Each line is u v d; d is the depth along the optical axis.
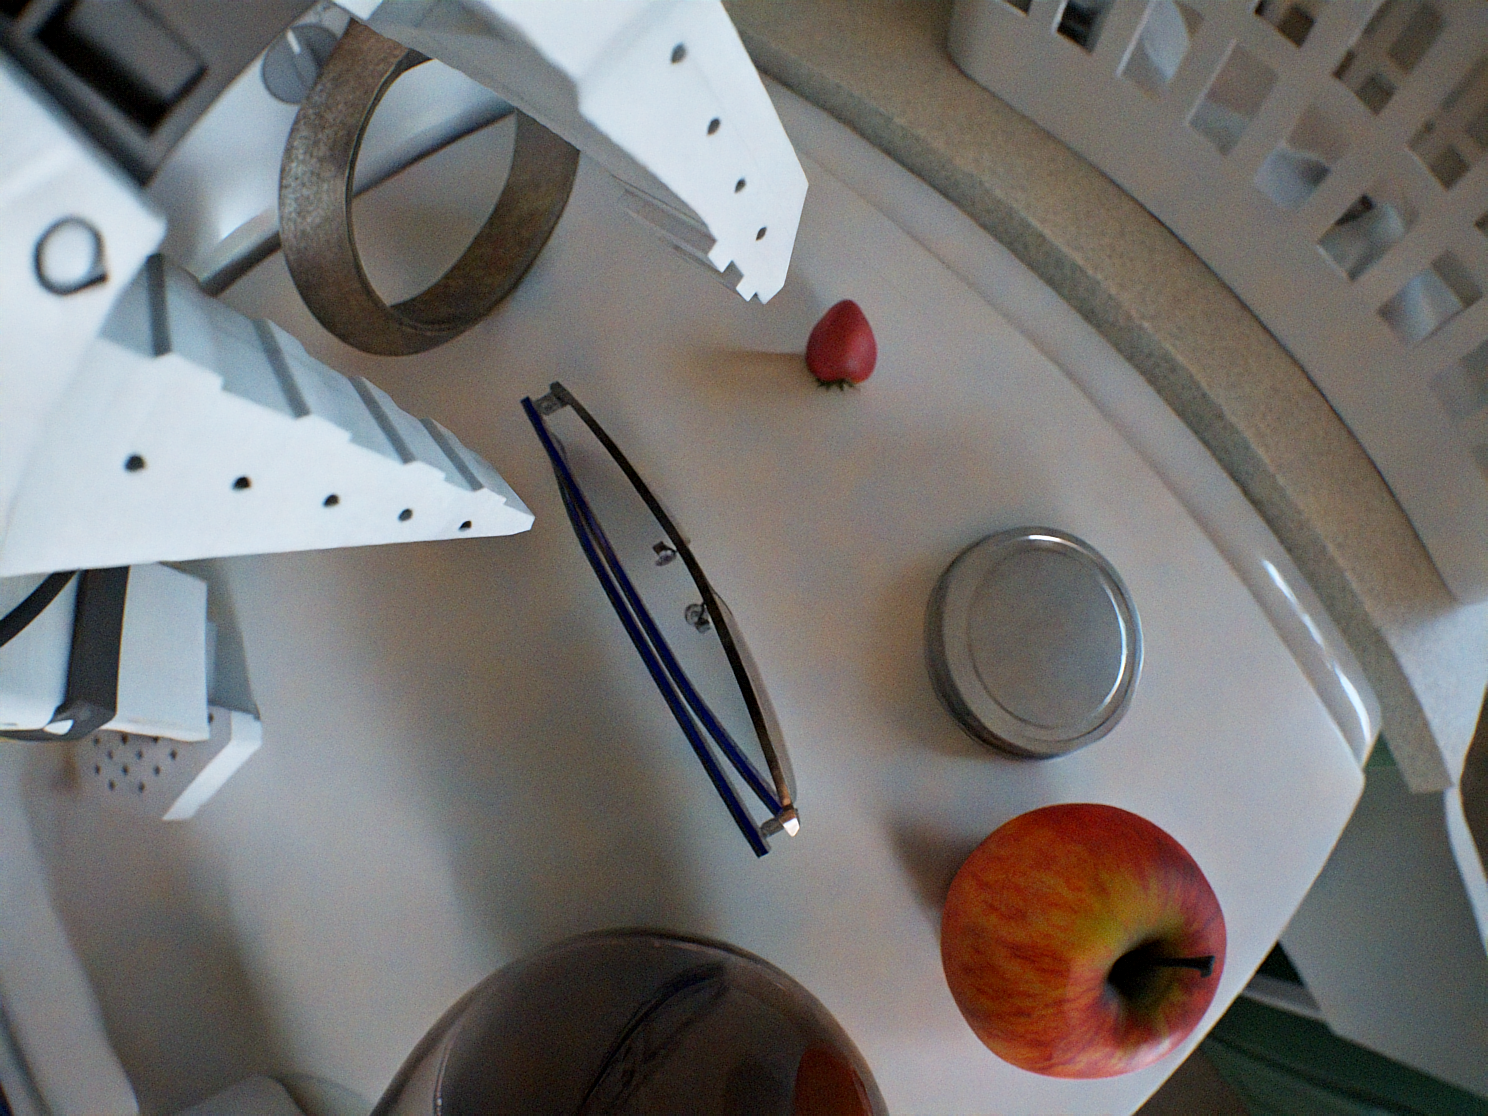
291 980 0.134
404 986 0.138
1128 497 0.198
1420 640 0.209
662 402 0.200
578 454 0.193
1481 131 0.231
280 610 0.172
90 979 0.117
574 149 0.193
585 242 0.222
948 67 0.321
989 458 0.198
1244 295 0.262
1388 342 0.195
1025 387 0.210
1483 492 0.173
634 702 0.169
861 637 0.178
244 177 0.206
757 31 0.324
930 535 0.189
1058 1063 0.093
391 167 0.257
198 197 0.195
